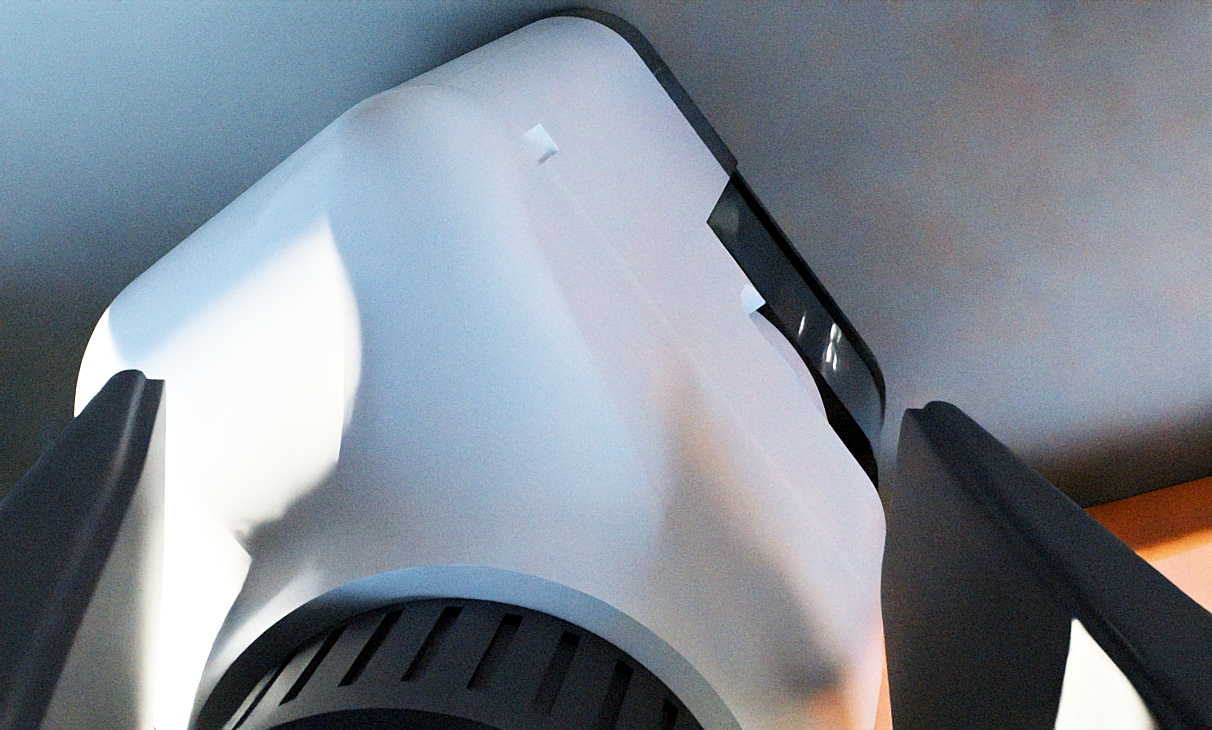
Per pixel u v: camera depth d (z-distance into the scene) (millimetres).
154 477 106
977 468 107
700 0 196
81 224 210
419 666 96
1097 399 200
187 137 206
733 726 103
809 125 198
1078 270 198
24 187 209
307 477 114
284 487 114
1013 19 193
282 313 120
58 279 211
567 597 103
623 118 164
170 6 203
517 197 123
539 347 114
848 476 155
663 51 198
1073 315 199
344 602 104
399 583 104
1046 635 95
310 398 116
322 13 201
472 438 111
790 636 116
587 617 103
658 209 155
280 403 117
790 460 142
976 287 199
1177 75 192
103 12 204
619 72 175
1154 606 92
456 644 97
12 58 206
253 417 118
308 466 114
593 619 103
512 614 102
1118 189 195
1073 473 202
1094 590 93
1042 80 194
